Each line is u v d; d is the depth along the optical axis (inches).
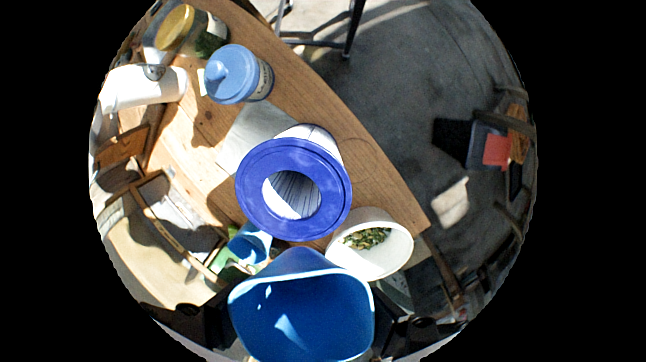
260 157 5.05
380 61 35.25
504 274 27.03
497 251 54.37
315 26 33.78
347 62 36.44
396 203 11.13
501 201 42.79
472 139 22.60
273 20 33.82
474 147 22.79
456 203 45.81
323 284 4.96
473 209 45.92
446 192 44.89
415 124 39.48
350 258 11.80
